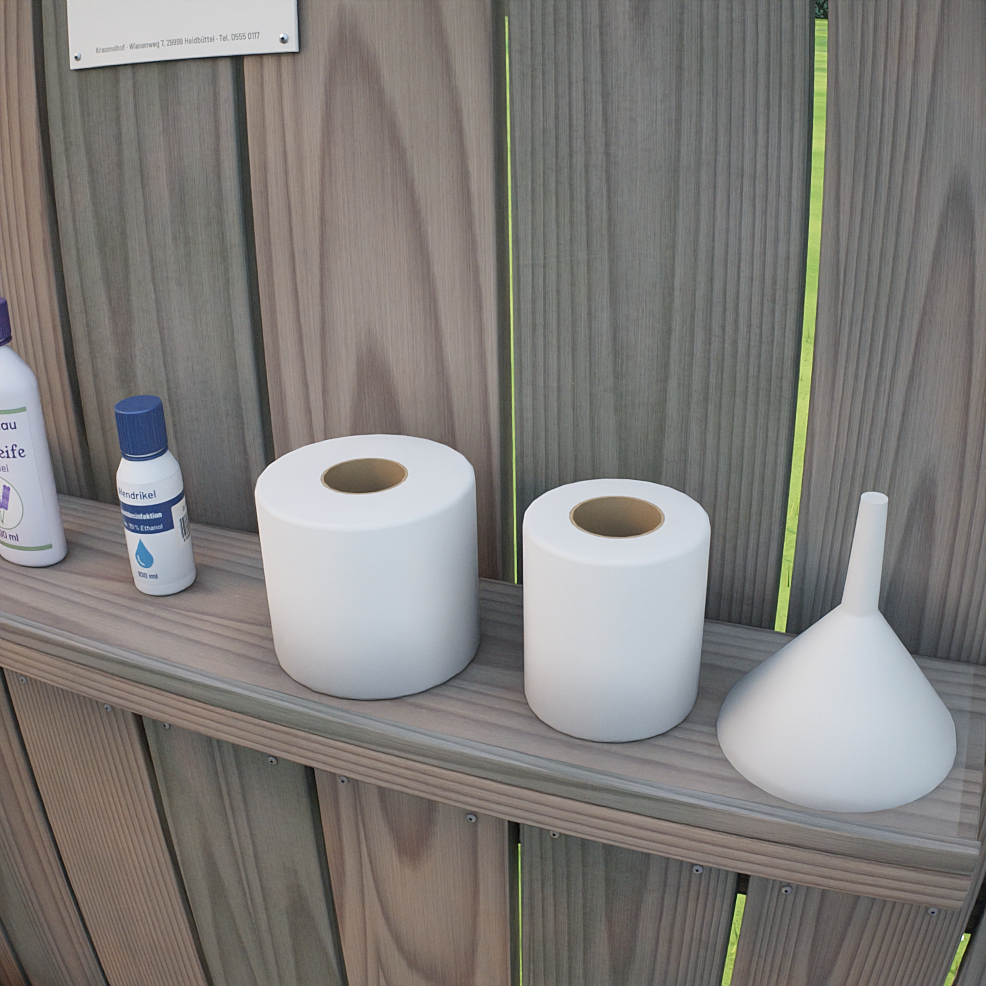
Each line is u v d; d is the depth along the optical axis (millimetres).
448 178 588
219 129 626
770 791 498
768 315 554
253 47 592
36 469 667
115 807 939
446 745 516
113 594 666
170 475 639
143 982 1067
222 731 571
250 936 945
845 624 500
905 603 587
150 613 647
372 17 564
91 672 595
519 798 511
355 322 645
